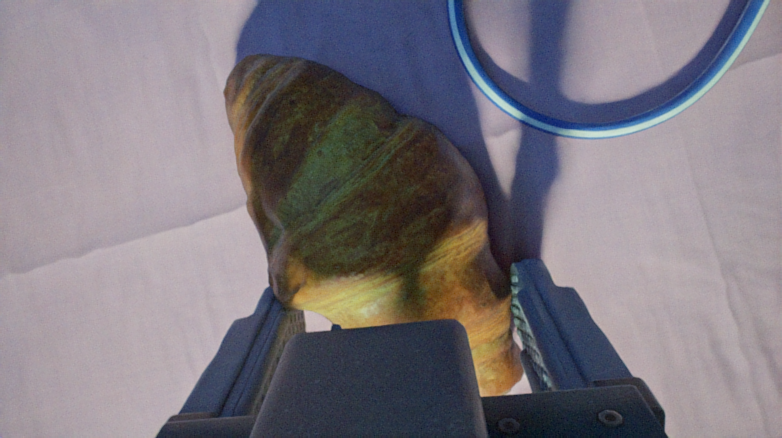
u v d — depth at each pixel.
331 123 0.156
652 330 0.188
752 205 0.184
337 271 0.147
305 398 0.071
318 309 0.163
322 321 0.198
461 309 0.157
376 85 0.195
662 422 0.100
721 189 0.185
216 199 0.201
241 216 0.200
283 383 0.075
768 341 0.184
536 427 0.089
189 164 0.202
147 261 0.204
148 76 0.203
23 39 0.207
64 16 0.205
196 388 0.128
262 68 0.174
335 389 0.072
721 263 0.185
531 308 0.144
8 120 0.208
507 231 0.192
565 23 0.189
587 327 0.131
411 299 0.156
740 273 0.185
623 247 0.188
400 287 0.154
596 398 0.093
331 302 0.156
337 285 0.149
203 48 0.201
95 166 0.205
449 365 0.074
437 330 0.082
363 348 0.080
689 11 0.185
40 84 0.206
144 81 0.203
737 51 0.176
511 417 0.092
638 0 0.186
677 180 0.186
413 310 0.156
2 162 0.208
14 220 0.208
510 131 0.191
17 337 0.209
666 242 0.187
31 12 0.206
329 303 0.157
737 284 0.185
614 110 0.187
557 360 0.121
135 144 0.203
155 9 0.202
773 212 0.184
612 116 0.187
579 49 0.188
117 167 0.204
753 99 0.184
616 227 0.188
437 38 0.193
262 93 0.166
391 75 0.194
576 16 0.188
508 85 0.191
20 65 0.207
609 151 0.188
